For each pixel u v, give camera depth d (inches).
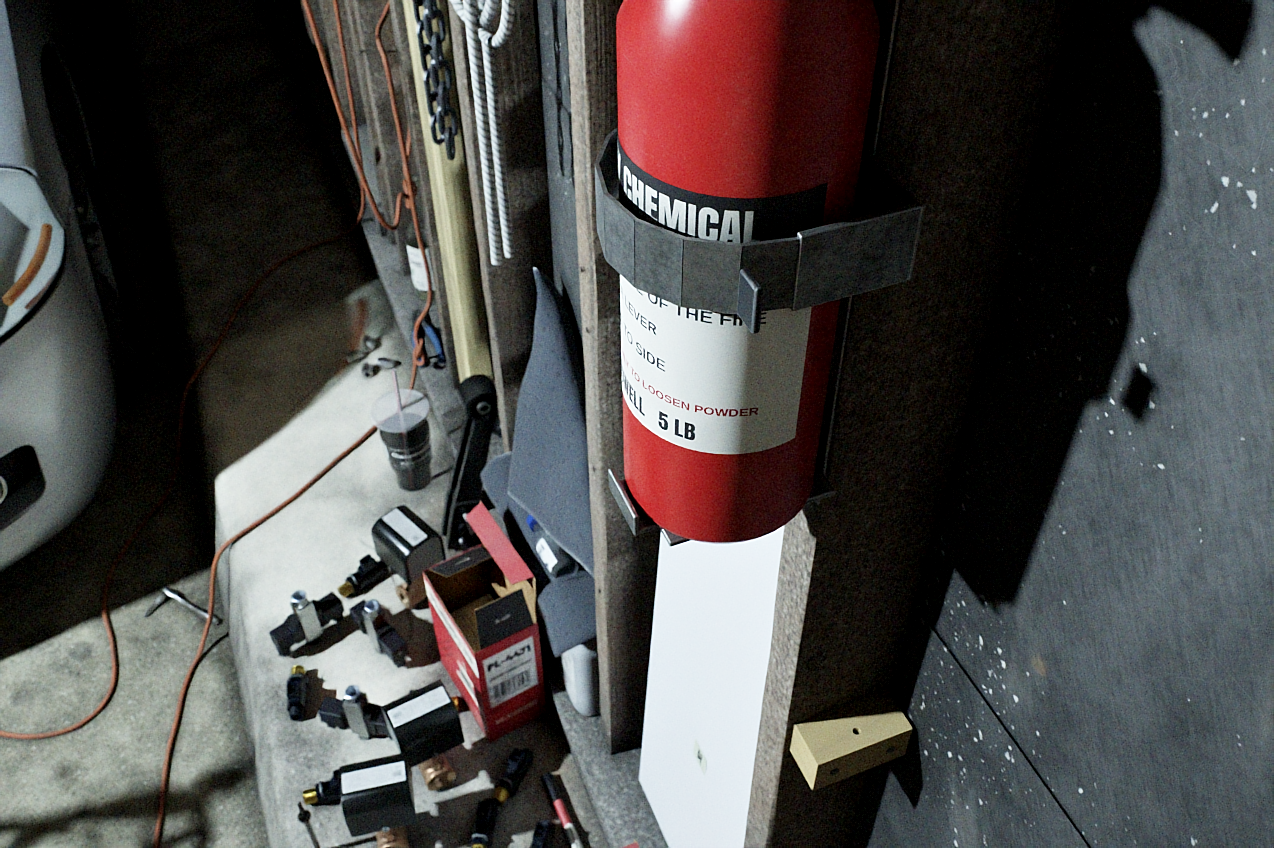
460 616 67.94
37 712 78.57
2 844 71.95
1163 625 22.53
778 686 33.84
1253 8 16.82
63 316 74.84
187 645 82.35
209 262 101.99
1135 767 24.67
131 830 72.55
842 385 24.66
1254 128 17.37
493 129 42.27
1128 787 25.11
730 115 17.74
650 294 20.32
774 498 24.18
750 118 17.73
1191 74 18.20
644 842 60.76
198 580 86.47
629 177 19.86
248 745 76.70
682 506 24.26
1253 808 21.47
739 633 43.27
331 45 101.68
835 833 41.14
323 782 65.38
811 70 17.42
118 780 74.97
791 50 17.23
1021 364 24.60
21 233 76.44
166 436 97.26
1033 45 20.40
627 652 58.02
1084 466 23.54
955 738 32.02
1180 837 23.83
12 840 72.13
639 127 18.88
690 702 51.10
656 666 54.88
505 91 53.22
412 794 60.66
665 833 60.60
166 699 79.23
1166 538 21.76
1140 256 20.37
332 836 64.32
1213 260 18.82
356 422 87.60
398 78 83.78
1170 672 22.72
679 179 18.85
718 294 19.70
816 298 20.06
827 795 38.61
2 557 76.89
